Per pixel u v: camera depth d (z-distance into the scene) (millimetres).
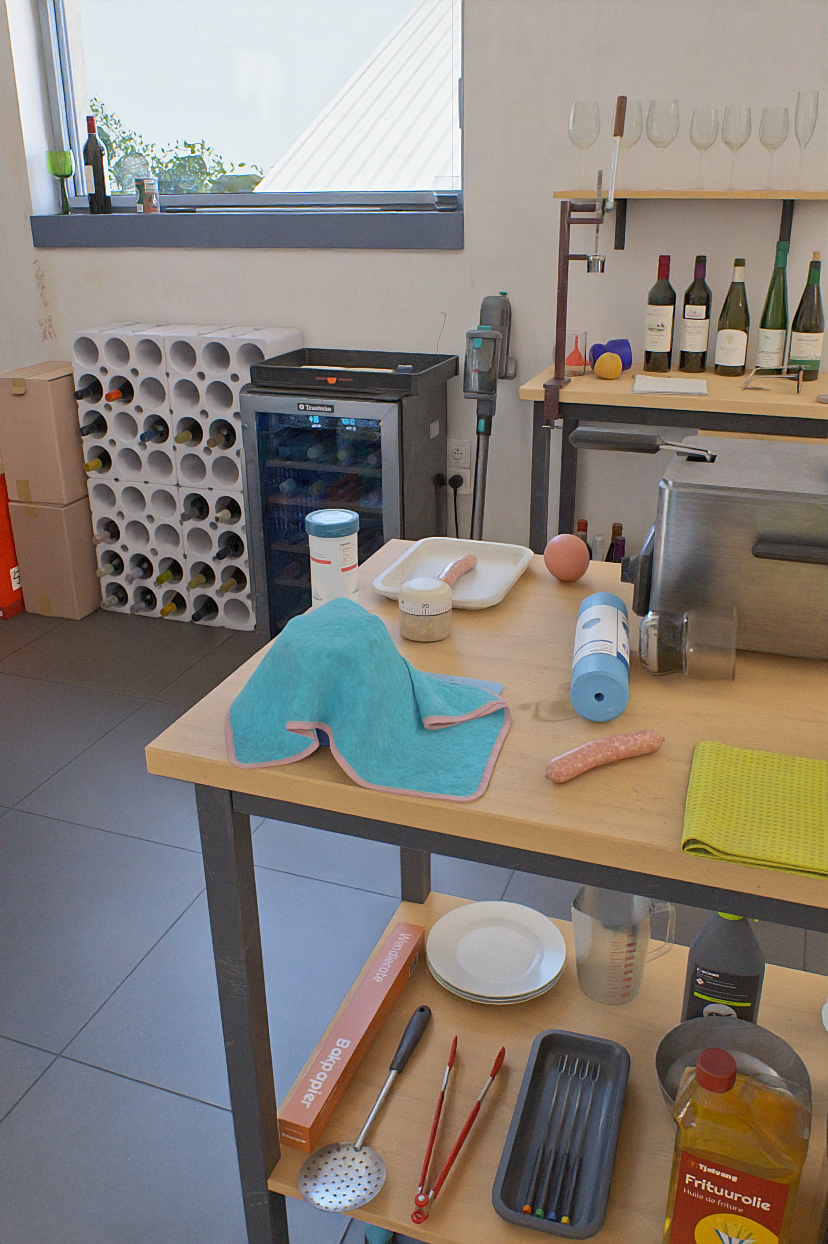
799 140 2616
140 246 3348
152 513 3448
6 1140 1639
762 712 1047
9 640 3443
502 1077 1376
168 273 3371
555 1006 1494
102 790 2593
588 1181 1225
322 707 956
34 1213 1519
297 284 3231
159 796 2566
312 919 2135
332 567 1209
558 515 3213
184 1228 1497
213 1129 1659
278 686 989
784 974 1544
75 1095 1722
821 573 1091
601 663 1023
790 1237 1154
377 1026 1440
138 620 3585
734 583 1128
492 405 2926
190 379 3210
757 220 2718
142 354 3284
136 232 3334
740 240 2751
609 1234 1164
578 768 929
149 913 2156
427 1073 1384
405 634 1218
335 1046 1371
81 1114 1686
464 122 2882
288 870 2287
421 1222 1166
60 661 3289
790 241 2709
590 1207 1188
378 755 956
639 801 903
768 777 924
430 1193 1191
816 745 985
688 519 1119
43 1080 1752
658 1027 1453
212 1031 1854
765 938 2059
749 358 2852
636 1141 1279
